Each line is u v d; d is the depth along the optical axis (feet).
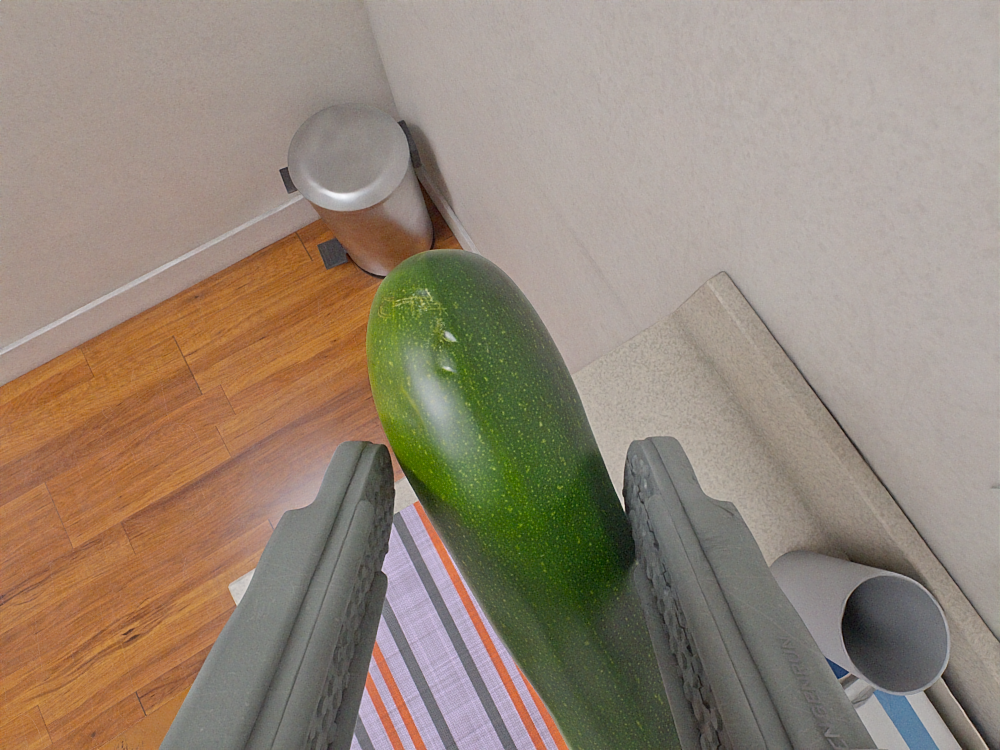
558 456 0.358
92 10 2.361
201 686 0.217
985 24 0.554
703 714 0.263
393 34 2.834
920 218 0.734
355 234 3.594
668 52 1.006
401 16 2.509
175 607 3.858
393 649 1.245
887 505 1.106
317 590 0.262
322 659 0.234
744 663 0.229
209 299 4.370
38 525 3.959
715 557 0.280
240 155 3.530
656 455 0.365
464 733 1.210
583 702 0.361
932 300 0.786
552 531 0.350
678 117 1.083
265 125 3.428
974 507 0.934
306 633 0.241
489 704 1.224
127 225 3.522
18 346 3.890
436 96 2.729
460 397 0.339
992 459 0.844
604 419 1.379
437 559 1.290
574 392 0.394
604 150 1.438
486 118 2.194
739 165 0.999
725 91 0.930
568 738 0.377
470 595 1.274
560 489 0.355
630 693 0.358
